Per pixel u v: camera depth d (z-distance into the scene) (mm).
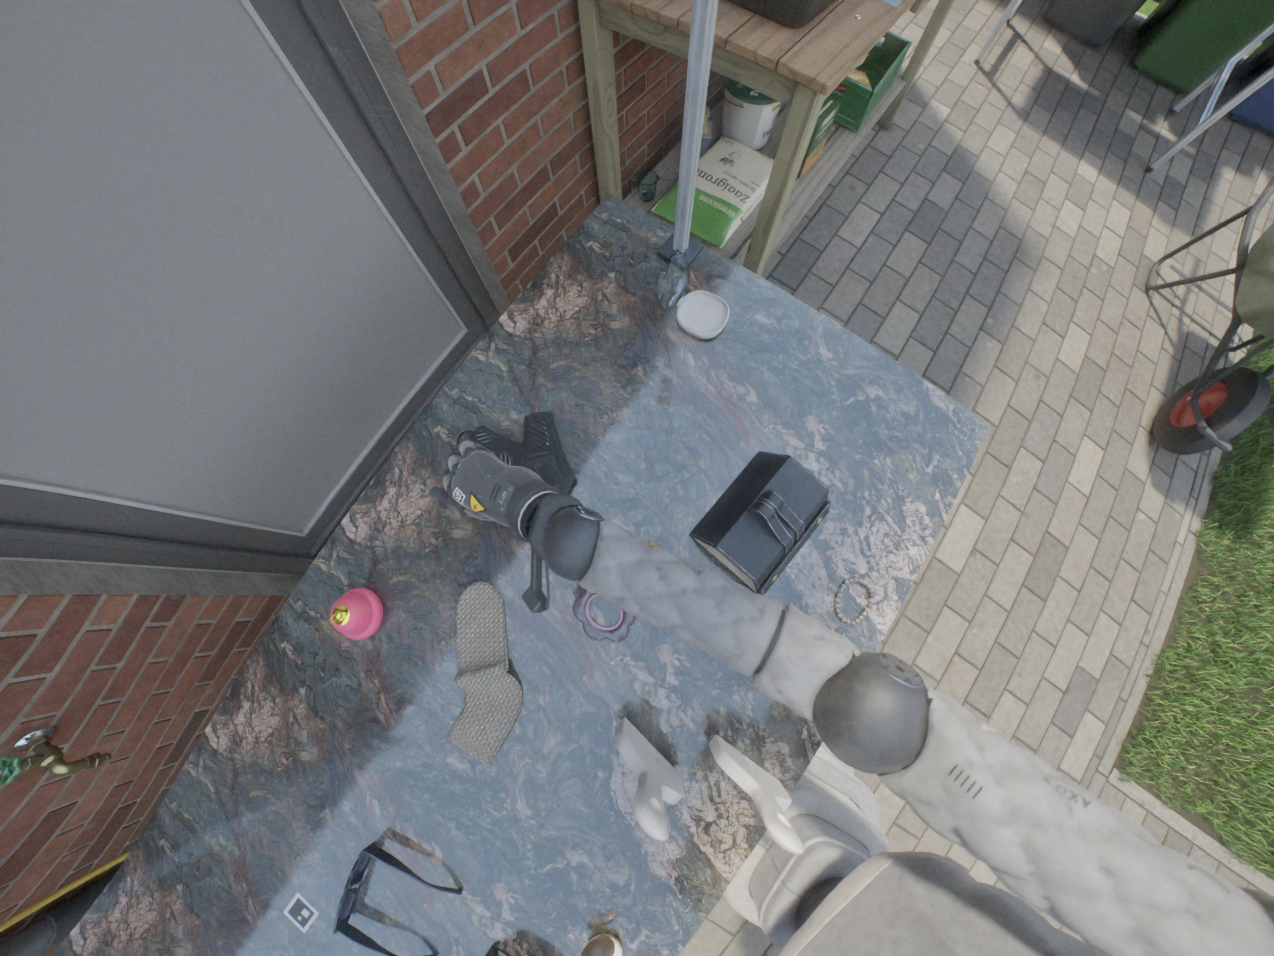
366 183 837
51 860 840
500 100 834
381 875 579
